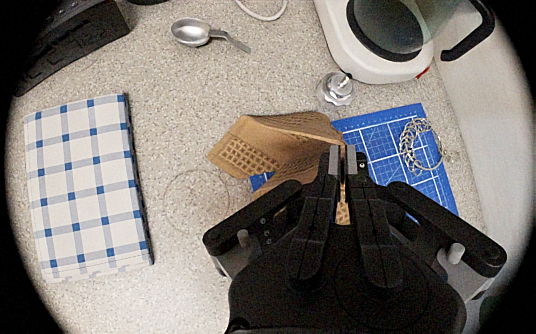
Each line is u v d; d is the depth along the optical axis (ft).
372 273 0.233
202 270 0.872
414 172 1.101
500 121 0.997
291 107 1.059
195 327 0.828
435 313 0.208
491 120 1.044
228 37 0.996
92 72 0.929
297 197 0.410
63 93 0.890
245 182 0.961
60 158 0.814
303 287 0.252
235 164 0.942
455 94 1.219
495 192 1.078
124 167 0.851
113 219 0.811
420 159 1.121
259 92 1.045
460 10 1.049
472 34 0.800
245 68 1.054
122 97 0.895
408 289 0.236
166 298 0.830
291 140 0.983
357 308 0.231
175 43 1.018
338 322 0.223
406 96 1.189
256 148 0.958
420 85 1.223
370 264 0.242
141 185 0.888
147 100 0.951
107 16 0.838
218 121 0.988
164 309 0.821
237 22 1.093
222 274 0.370
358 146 1.071
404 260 0.266
